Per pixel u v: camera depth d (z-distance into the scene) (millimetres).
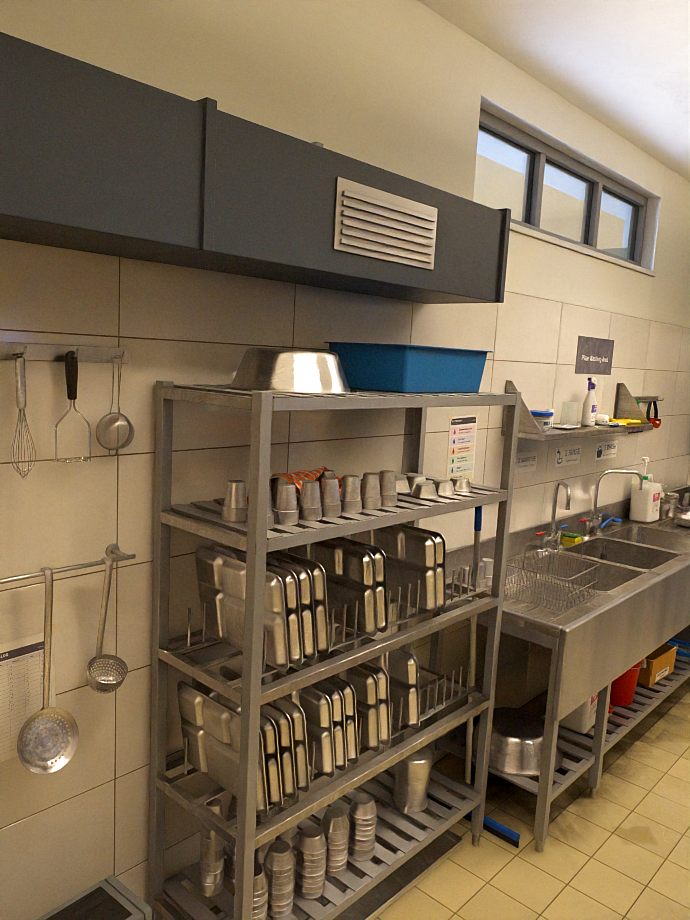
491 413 3151
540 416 3167
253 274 1992
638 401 4324
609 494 4267
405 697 2291
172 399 1825
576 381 3732
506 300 3115
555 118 3211
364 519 1911
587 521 3899
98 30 1648
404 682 2308
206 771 1992
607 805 2965
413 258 2075
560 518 3775
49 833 1836
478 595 2587
